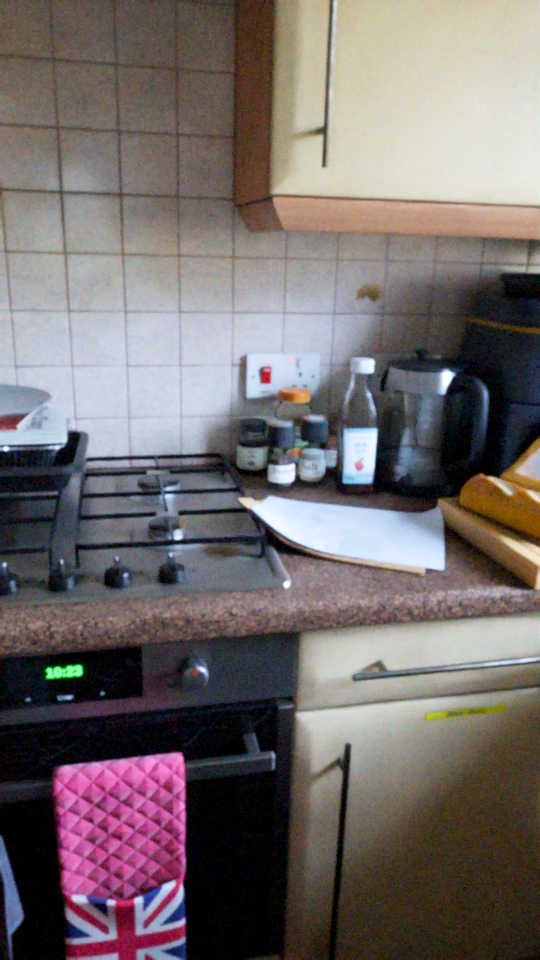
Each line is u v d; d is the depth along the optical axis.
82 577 0.947
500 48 1.009
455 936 1.203
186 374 1.380
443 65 1.001
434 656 1.005
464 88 1.017
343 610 0.915
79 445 1.214
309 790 1.038
